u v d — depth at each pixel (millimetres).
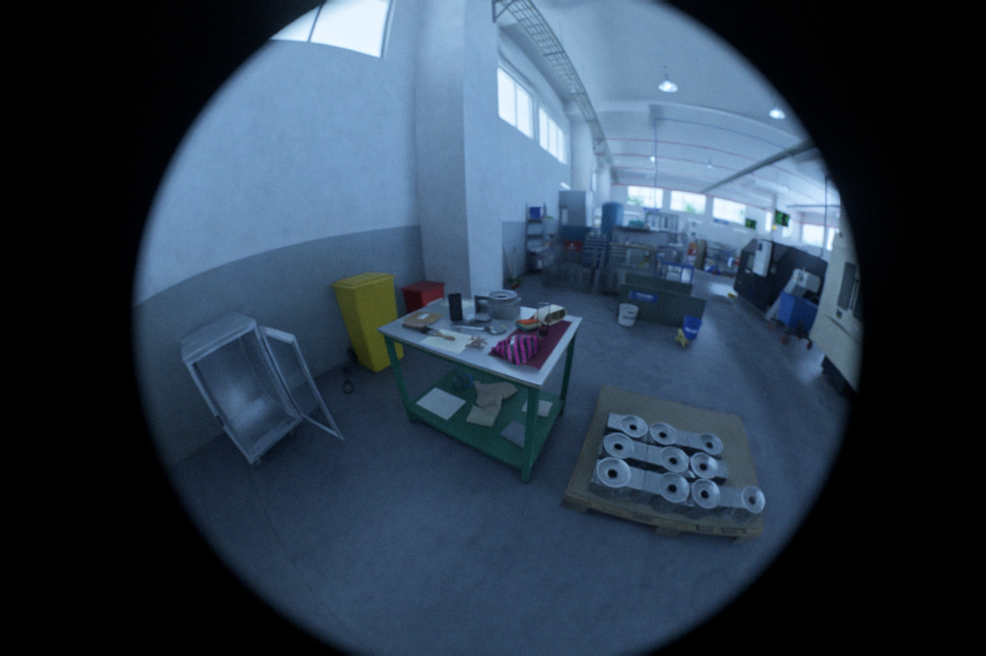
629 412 1435
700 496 705
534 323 1236
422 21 1510
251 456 938
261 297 1471
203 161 648
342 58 1181
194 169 603
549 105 5470
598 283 4465
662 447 1033
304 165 1473
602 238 6293
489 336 1176
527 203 5472
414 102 2172
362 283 1846
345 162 1808
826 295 1347
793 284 2186
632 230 6236
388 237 2541
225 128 678
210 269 1012
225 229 1050
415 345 1134
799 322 1961
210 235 944
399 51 1624
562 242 7936
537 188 5812
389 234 2542
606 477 928
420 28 1585
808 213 7372
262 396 1483
